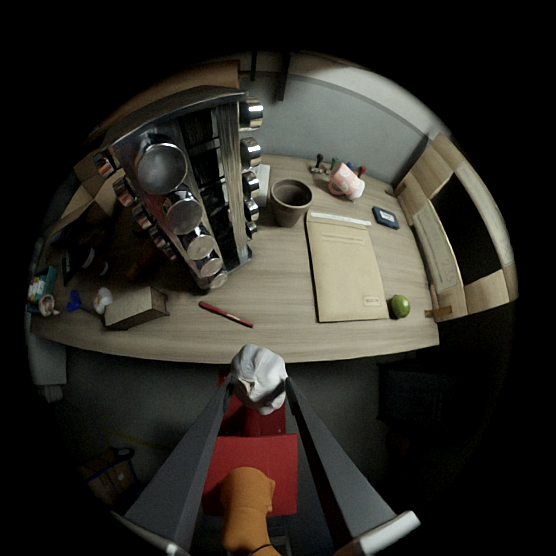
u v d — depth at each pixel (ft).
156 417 3.334
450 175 0.795
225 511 0.758
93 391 3.130
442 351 3.041
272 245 1.349
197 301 1.182
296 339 1.194
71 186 1.030
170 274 1.206
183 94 0.262
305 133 1.400
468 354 2.189
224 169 0.516
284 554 2.342
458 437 1.321
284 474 1.253
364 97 0.770
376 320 1.298
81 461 2.155
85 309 1.010
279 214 1.237
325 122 1.220
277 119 1.239
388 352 1.245
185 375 3.686
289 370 3.977
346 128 1.241
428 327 1.358
